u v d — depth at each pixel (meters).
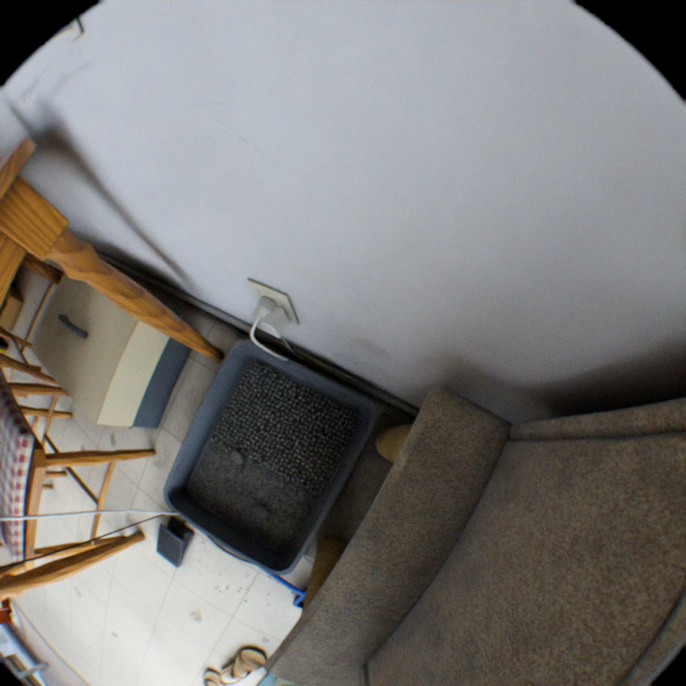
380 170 0.130
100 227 0.485
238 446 0.711
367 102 0.089
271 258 0.304
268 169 0.162
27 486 0.295
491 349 0.252
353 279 0.268
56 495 0.711
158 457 0.746
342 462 0.688
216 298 0.638
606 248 0.087
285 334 0.647
